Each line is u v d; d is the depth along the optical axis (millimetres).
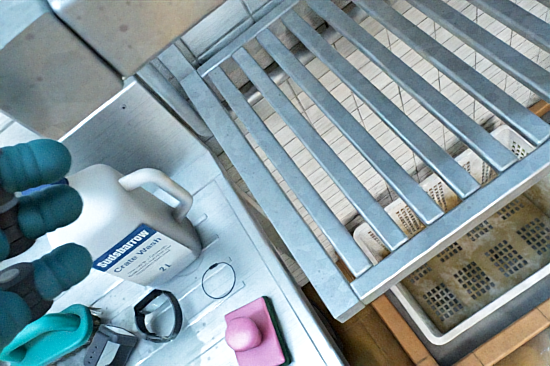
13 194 104
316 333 568
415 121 1079
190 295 664
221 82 603
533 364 1171
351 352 1352
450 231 411
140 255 596
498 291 1223
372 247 1292
